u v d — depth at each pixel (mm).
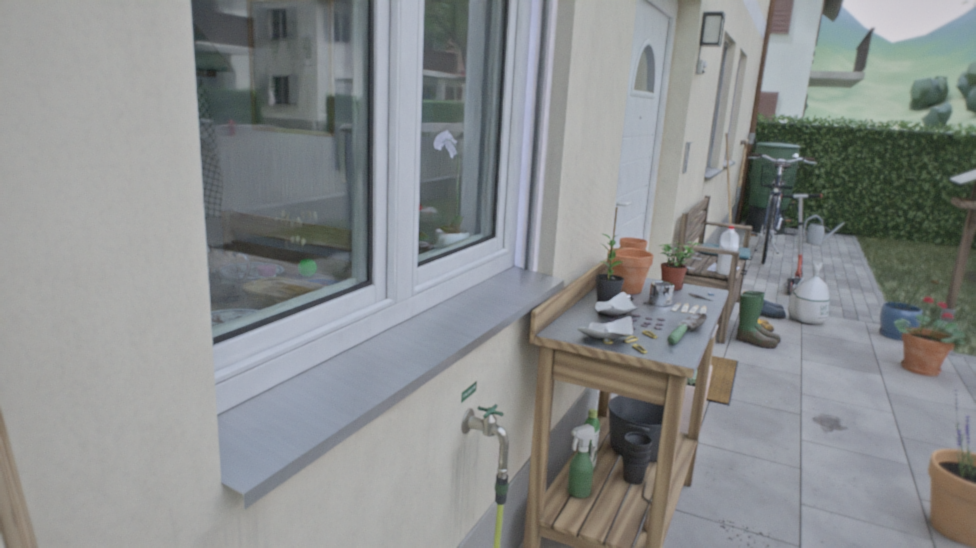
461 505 1762
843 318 5150
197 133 798
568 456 2704
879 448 3111
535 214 2122
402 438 1399
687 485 2694
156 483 827
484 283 1978
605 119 2434
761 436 3161
